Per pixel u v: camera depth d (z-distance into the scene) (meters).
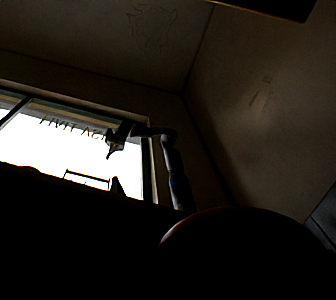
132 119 2.089
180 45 2.597
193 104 2.310
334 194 0.776
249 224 0.379
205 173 1.495
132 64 2.740
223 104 1.696
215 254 0.465
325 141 0.854
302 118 0.980
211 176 1.480
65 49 2.784
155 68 2.721
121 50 2.701
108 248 0.841
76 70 2.789
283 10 0.346
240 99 1.488
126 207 0.765
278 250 0.439
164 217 0.759
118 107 2.107
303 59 1.055
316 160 0.870
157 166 1.453
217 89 1.857
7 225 0.869
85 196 0.772
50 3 2.625
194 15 2.474
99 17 2.607
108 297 0.768
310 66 1.007
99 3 2.557
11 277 0.760
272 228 0.375
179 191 1.007
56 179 0.787
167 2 2.465
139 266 0.852
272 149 1.104
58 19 2.674
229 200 1.315
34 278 0.772
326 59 0.937
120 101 2.239
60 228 0.838
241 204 1.224
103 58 2.761
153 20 2.544
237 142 1.402
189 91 2.533
